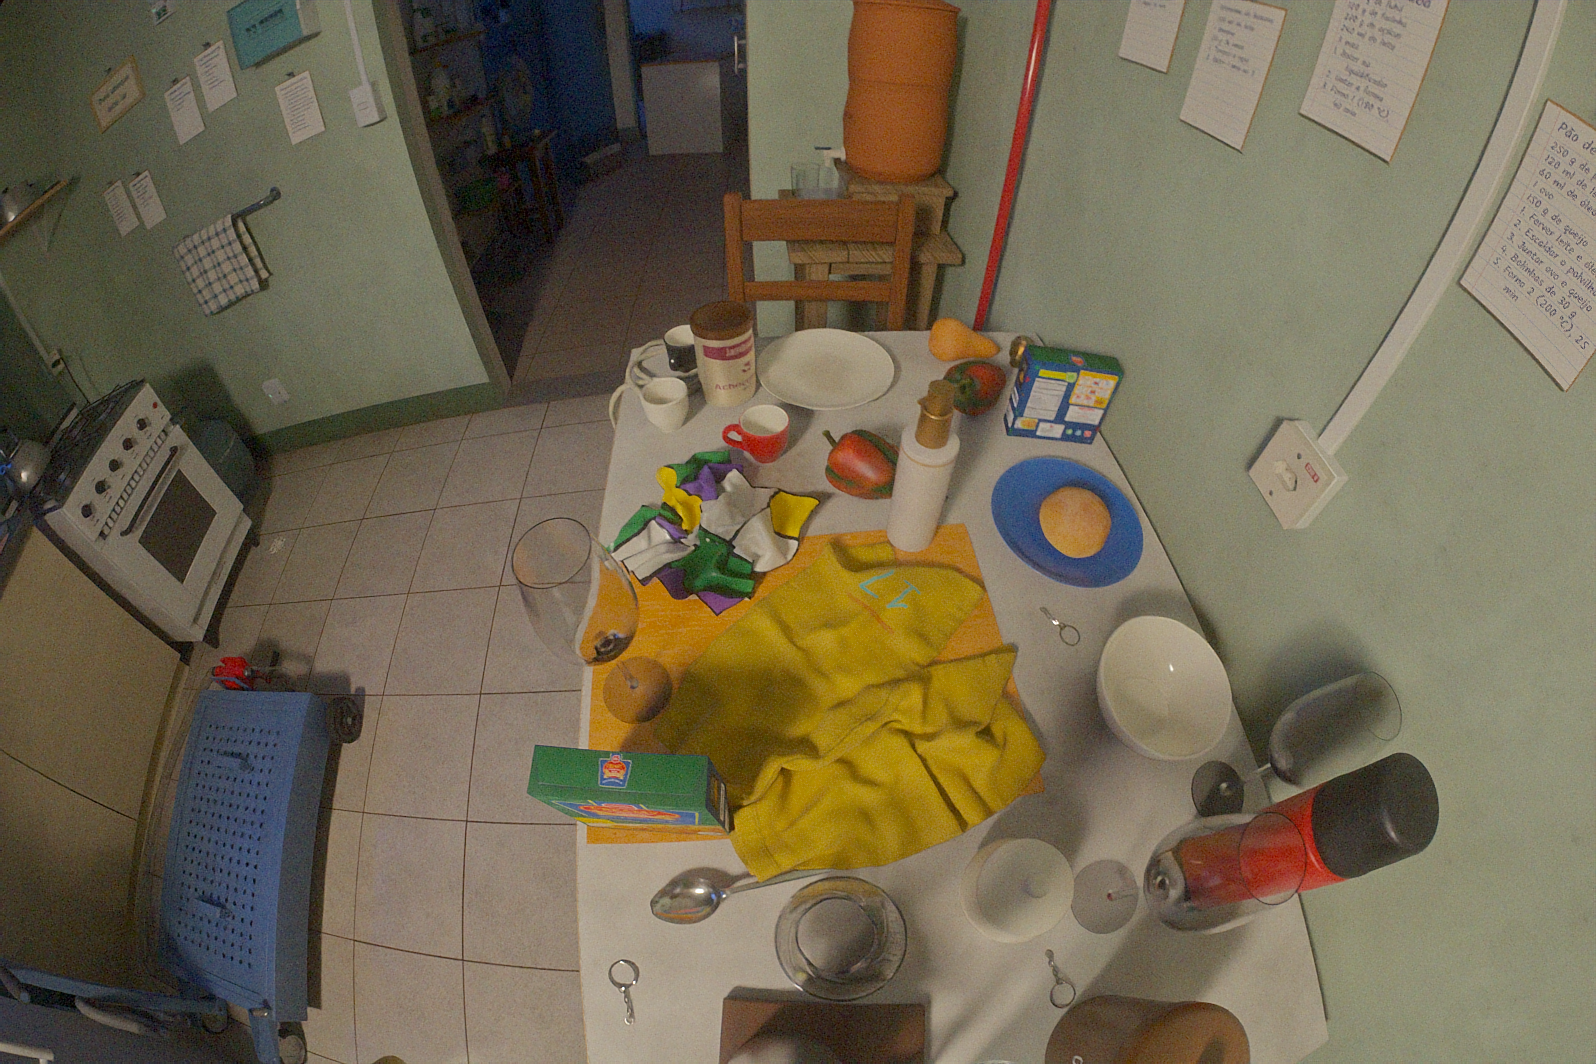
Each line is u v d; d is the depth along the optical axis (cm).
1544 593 19.9
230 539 130.6
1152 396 68.3
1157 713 52.0
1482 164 17.3
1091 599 61.0
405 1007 77.7
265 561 143.5
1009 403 75.2
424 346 161.1
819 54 114.4
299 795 89.5
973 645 57.0
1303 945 36.7
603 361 207.1
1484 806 23.0
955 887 43.1
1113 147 63.6
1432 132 20.8
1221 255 50.2
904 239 107.5
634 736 49.7
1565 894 13.1
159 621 100.7
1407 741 32.2
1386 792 22.1
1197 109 45.4
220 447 137.1
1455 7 12.5
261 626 128.7
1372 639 37.0
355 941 83.9
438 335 159.4
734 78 363.5
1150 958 38.3
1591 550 15.8
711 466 64.4
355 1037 69.5
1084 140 69.8
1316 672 43.9
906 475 55.0
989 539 65.4
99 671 72.1
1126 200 64.4
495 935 92.6
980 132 104.3
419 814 105.8
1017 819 46.7
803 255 116.4
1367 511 37.3
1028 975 38.2
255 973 59.9
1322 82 28.5
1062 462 71.1
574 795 34.2
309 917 83.8
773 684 53.1
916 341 89.0
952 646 56.9
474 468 171.7
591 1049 32.7
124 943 50.4
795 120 129.2
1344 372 37.7
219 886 68.6
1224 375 54.1
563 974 90.0
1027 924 35.3
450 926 91.7
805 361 83.2
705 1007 36.1
